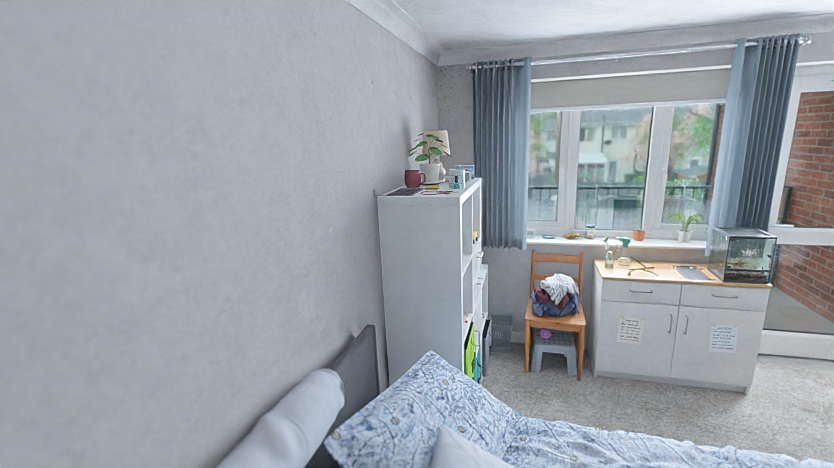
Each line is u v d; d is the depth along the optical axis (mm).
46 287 592
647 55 2595
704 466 1312
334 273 1475
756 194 2494
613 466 1322
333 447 1129
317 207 1343
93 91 648
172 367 808
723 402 2512
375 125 1820
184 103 818
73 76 619
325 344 1423
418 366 1622
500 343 3309
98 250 662
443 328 1884
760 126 2415
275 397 1146
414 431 1219
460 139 3051
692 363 2597
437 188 1977
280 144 1135
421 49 2492
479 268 2483
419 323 1912
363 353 1535
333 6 1410
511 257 3171
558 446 1418
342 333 1554
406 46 2229
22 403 568
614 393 2638
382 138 1911
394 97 2060
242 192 990
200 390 879
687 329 2553
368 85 1730
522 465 1346
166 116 778
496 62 2764
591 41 2630
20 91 555
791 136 2642
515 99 2810
